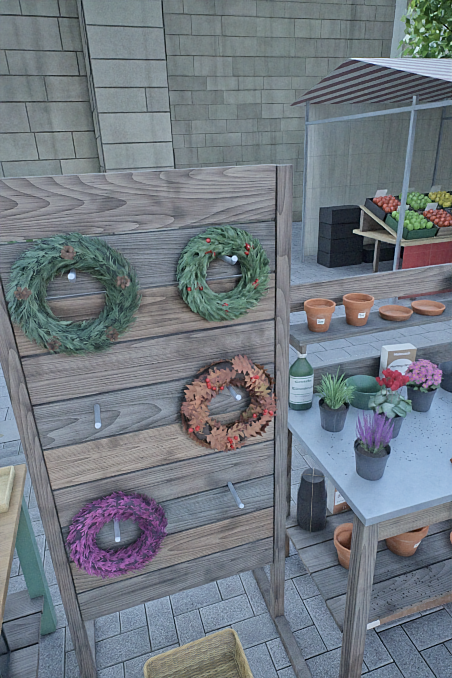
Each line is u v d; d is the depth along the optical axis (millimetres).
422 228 5099
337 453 1485
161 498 1423
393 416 1479
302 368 1668
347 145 7037
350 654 1504
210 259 1181
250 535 1606
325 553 1826
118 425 1280
